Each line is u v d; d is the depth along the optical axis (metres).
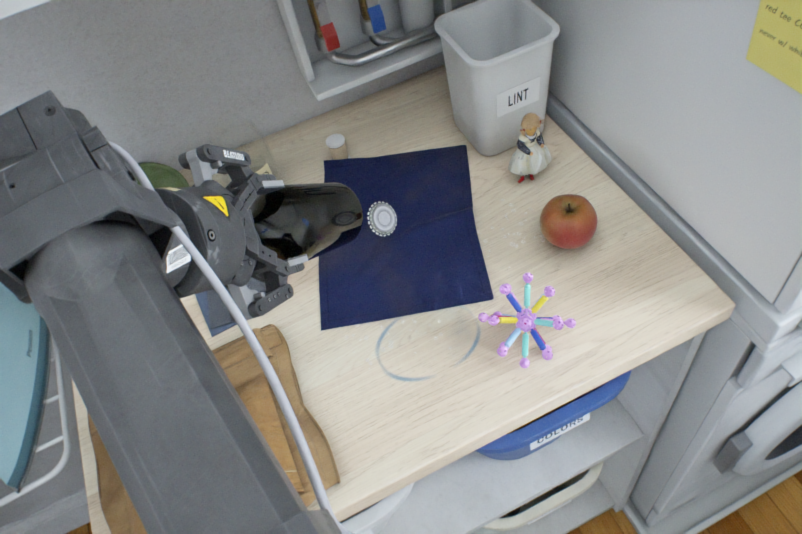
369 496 0.638
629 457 1.191
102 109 0.862
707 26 0.599
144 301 0.254
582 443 1.079
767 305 0.703
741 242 0.688
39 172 0.273
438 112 0.980
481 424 0.663
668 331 0.700
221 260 0.416
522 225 0.819
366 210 0.872
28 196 0.268
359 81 0.904
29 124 0.337
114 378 0.238
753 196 0.640
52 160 0.276
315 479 0.254
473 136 0.895
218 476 0.220
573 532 1.412
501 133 0.873
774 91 0.557
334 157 0.922
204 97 0.914
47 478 0.714
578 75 0.856
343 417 0.689
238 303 0.473
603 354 0.693
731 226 0.693
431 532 1.024
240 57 0.895
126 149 0.919
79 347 0.245
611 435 1.080
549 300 0.744
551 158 0.843
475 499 1.046
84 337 0.247
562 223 0.735
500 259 0.791
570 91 0.893
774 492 1.401
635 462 1.172
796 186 0.580
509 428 0.676
